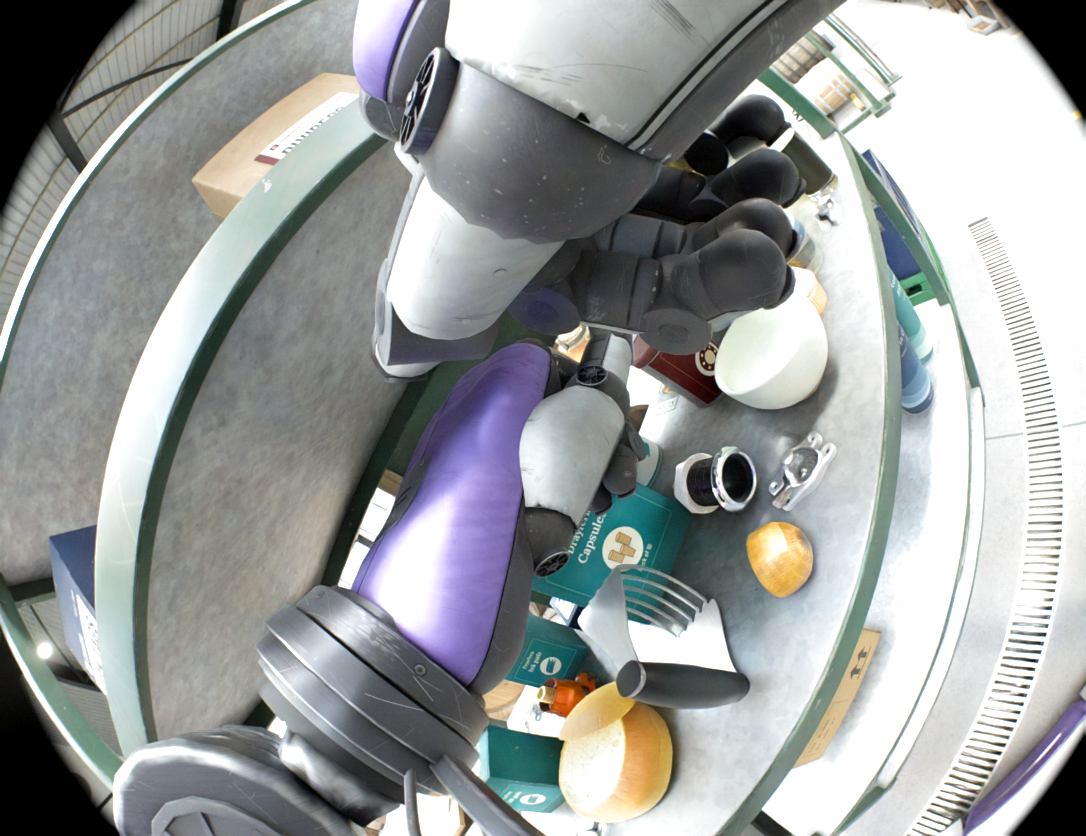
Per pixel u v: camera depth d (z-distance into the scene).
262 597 0.228
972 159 0.445
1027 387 0.358
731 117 0.086
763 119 0.078
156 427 0.066
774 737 0.140
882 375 0.199
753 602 0.233
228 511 0.154
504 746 0.274
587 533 0.329
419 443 0.197
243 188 0.138
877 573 0.166
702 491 0.303
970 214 0.551
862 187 0.279
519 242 0.051
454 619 0.091
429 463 0.146
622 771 0.176
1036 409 0.317
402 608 0.090
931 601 0.307
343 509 0.431
